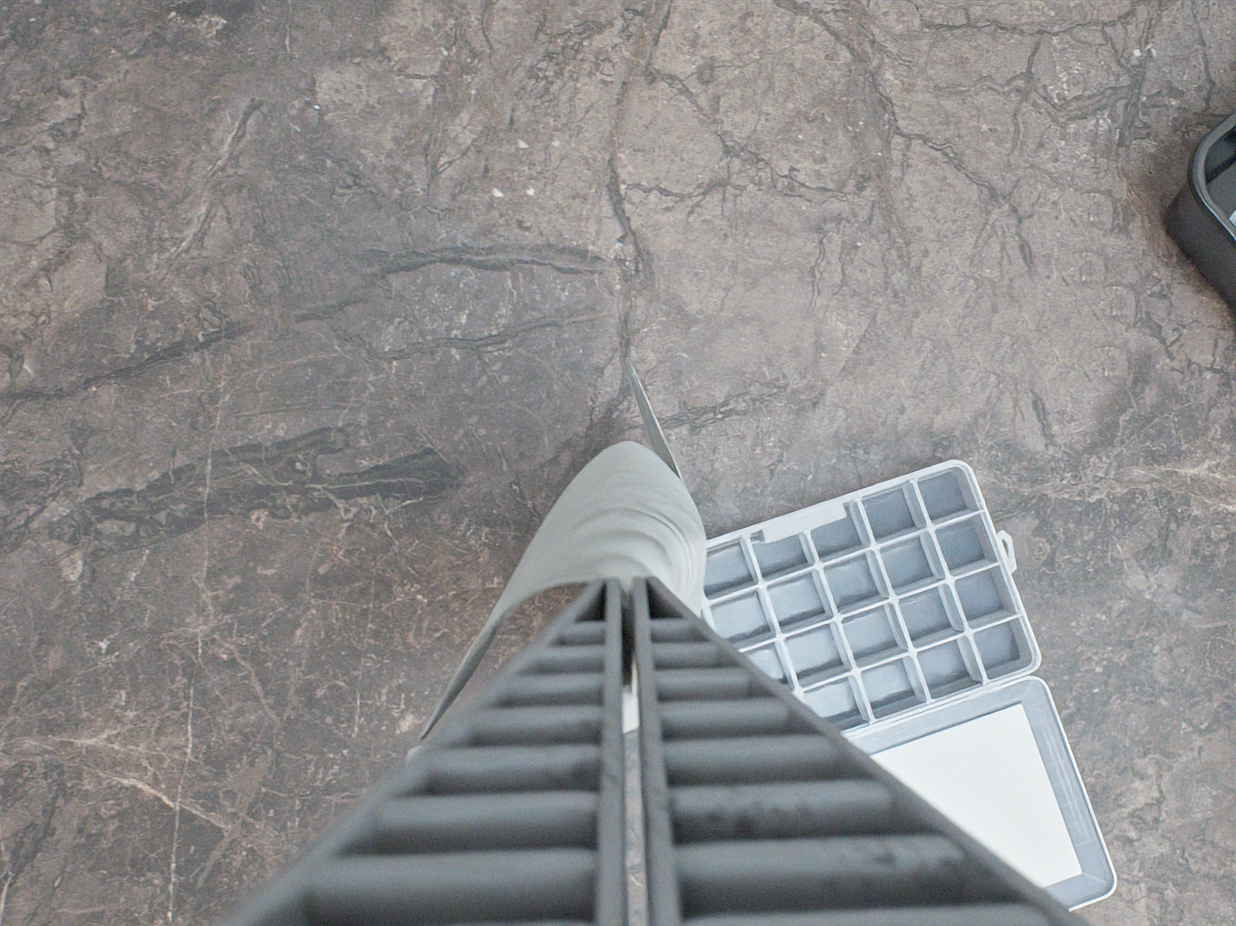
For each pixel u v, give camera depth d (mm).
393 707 487
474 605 494
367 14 530
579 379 509
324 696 487
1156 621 501
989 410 512
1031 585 502
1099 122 533
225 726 484
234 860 476
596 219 519
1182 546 506
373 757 484
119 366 504
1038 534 505
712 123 527
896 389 512
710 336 513
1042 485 508
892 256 521
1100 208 527
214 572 493
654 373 510
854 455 508
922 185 526
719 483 504
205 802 479
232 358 506
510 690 115
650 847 79
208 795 480
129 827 477
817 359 513
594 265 516
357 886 77
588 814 87
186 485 498
